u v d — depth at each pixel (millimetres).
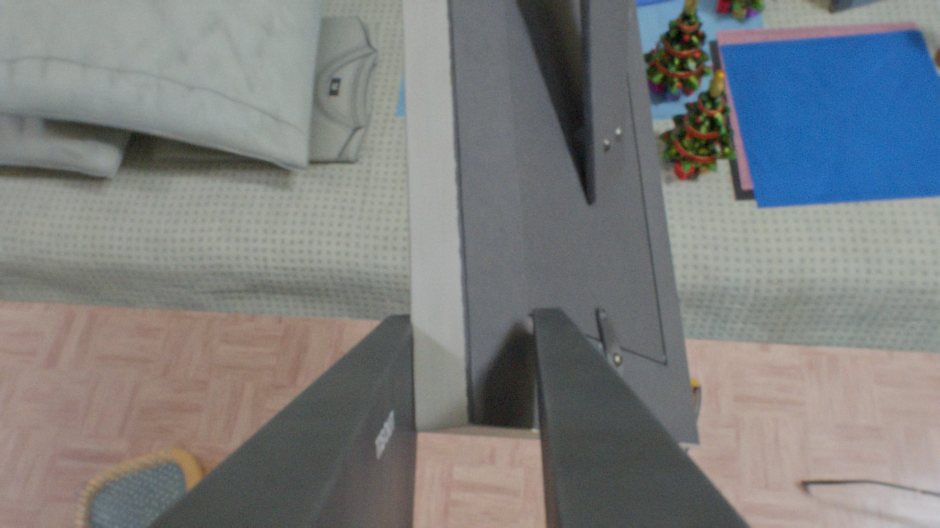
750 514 448
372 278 898
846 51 960
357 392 115
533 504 461
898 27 973
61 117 850
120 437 504
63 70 818
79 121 865
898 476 452
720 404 481
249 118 861
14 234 941
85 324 548
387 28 1054
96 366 531
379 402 116
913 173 866
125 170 970
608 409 102
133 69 832
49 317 554
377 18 1065
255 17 882
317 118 964
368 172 936
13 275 973
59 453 503
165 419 508
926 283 820
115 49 833
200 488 86
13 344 545
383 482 116
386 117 976
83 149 898
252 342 530
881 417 469
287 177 943
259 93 867
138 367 528
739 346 499
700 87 956
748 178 883
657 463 85
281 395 509
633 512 75
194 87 845
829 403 476
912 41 958
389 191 919
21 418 517
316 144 938
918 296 827
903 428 465
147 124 852
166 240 918
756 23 999
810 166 882
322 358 520
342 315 958
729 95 943
